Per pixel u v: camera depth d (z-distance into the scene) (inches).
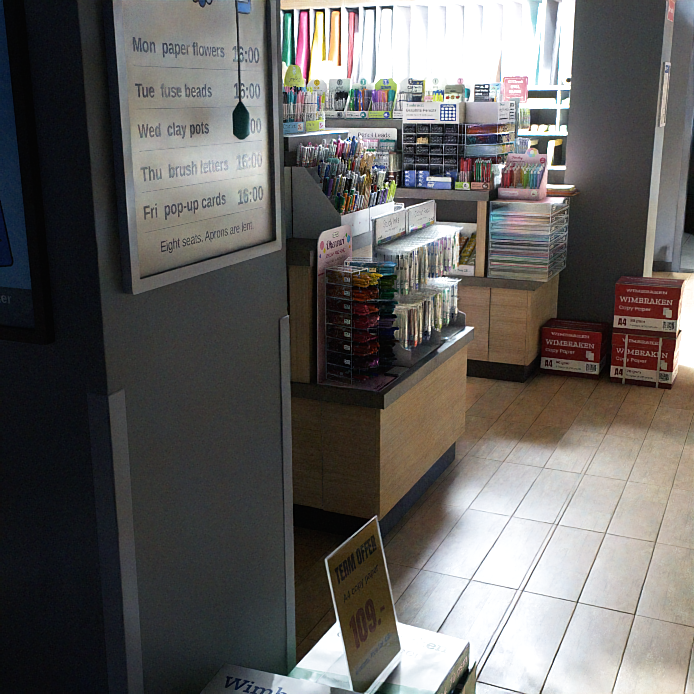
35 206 37.23
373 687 53.36
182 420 43.87
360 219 133.16
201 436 45.54
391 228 134.89
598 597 114.94
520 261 195.82
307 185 128.03
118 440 39.46
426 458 141.03
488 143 195.47
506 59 304.41
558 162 310.89
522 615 111.00
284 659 56.80
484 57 304.35
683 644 105.30
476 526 133.67
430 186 196.33
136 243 38.52
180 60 40.44
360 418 122.94
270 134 48.07
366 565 53.96
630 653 103.59
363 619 53.16
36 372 39.90
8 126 37.05
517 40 314.06
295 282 121.75
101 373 38.47
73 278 37.88
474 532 131.85
